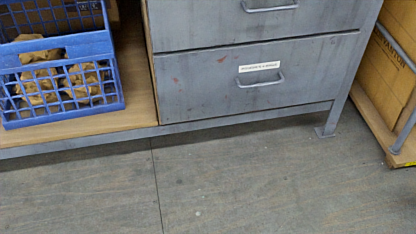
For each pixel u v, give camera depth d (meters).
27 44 0.940
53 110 1.170
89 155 1.296
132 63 1.316
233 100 1.128
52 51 1.172
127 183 1.228
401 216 1.171
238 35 0.962
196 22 0.909
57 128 1.125
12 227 1.125
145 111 1.175
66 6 1.244
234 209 1.176
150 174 1.252
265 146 1.334
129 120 1.150
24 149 1.111
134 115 1.163
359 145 1.345
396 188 1.235
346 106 1.464
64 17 1.352
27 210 1.161
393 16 1.174
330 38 1.033
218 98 1.109
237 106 1.150
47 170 1.254
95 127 1.130
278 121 1.409
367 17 1.016
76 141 1.132
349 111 1.448
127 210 1.167
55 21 1.270
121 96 1.160
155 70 0.988
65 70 1.023
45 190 1.206
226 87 1.084
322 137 1.358
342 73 1.142
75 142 1.135
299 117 1.424
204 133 1.366
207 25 0.922
